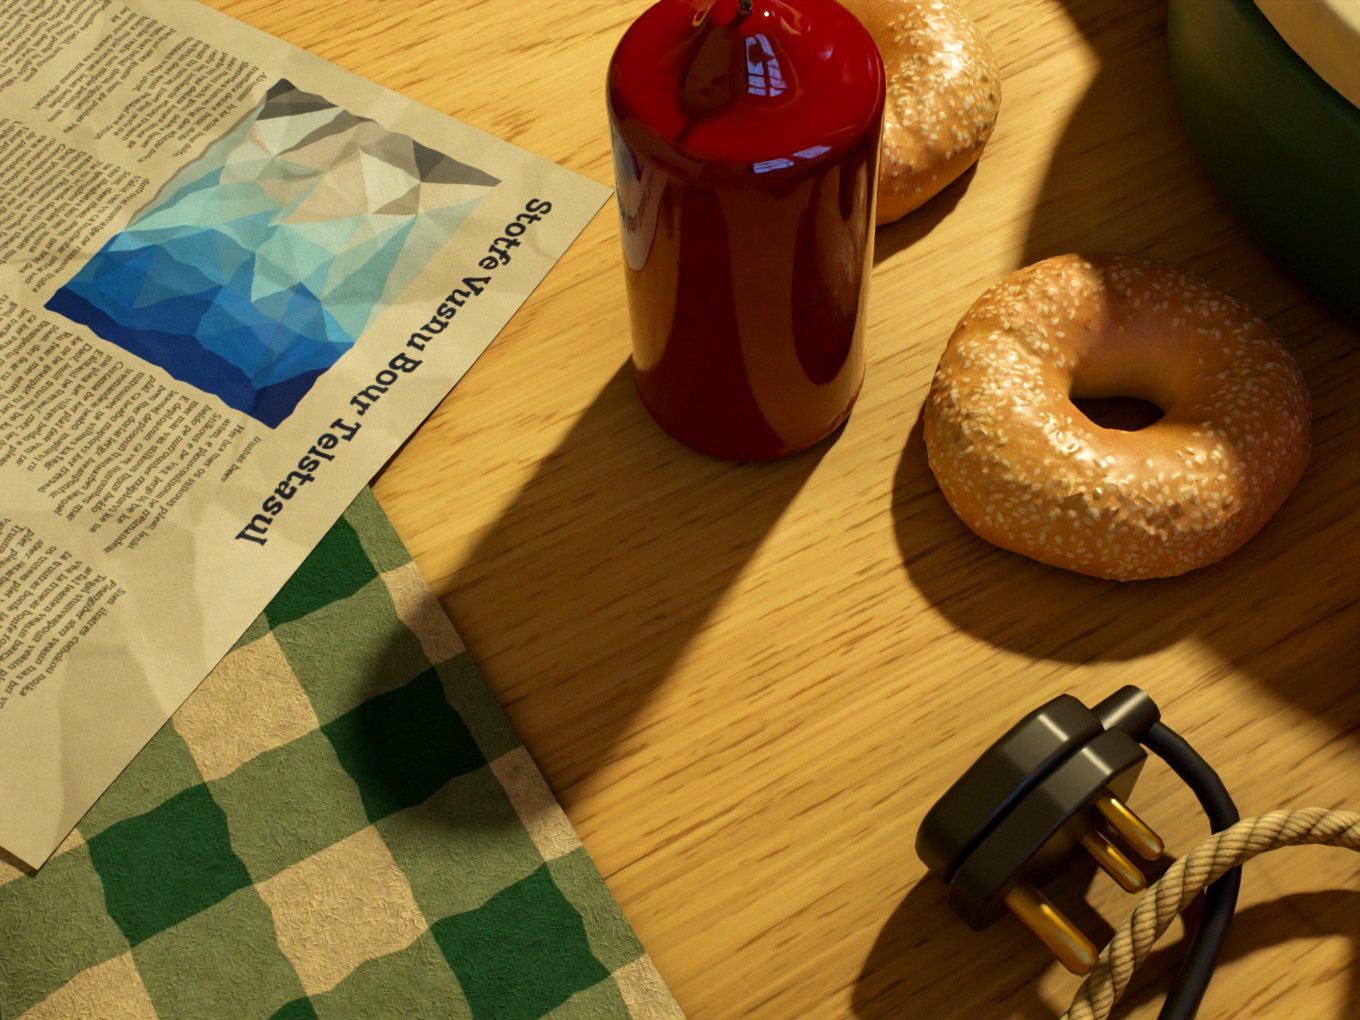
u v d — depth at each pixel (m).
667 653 0.388
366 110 0.474
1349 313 0.413
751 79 0.328
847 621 0.391
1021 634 0.388
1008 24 0.484
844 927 0.355
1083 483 0.377
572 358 0.430
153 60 0.485
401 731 0.377
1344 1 0.363
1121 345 0.402
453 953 0.350
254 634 0.389
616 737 0.378
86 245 0.447
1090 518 0.376
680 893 0.360
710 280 0.354
